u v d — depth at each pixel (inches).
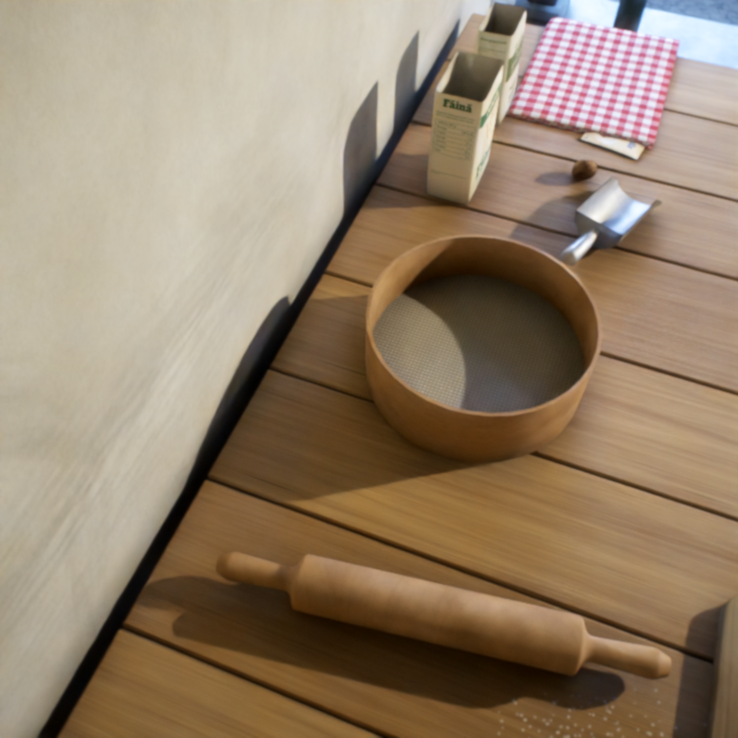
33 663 25.61
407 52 45.52
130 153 22.09
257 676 28.29
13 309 19.35
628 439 34.40
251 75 27.69
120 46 20.22
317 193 38.07
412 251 35.89
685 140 46.84
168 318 27.27
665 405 35.49
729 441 34.39
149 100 22.19
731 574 30.77
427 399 31.02
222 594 30.07
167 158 24.04
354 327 37.98
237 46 26.09
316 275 41.88
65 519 24.77
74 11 18.22
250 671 28.39
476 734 27.22
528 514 32.20
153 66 21.87
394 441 34.19
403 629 27.95
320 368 36.50
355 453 33.81
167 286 26.51
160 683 28.09
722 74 50.95
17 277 19.13
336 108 37.00
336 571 28.57
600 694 28.06
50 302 20.67
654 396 35.77
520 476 33.24
